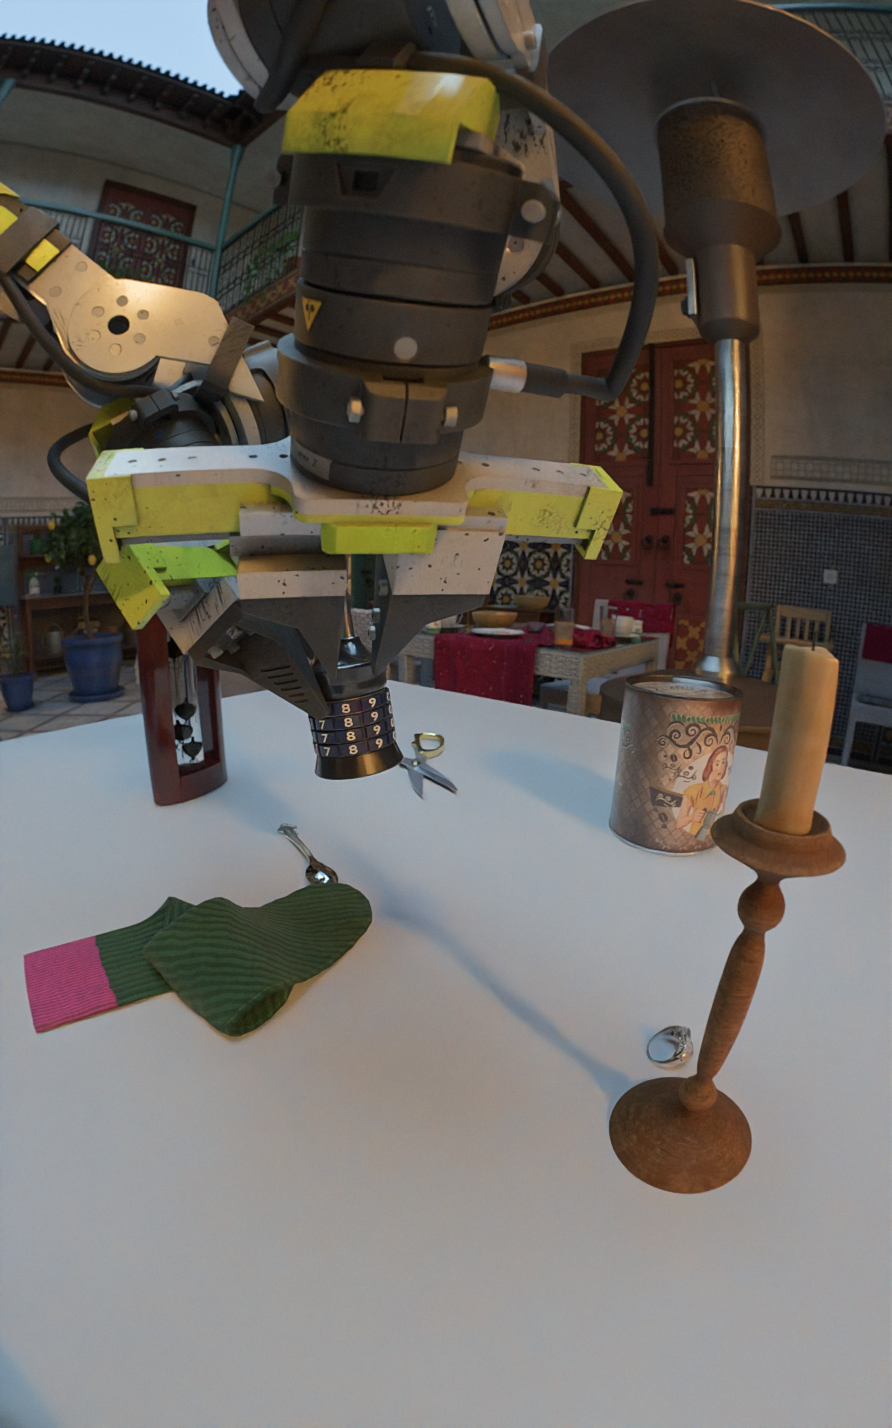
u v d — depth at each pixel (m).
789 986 0.251
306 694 0.254
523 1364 0.087
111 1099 0.166
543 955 0.290
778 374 2.958
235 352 0.249
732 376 0.868
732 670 0.979
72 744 0.596
